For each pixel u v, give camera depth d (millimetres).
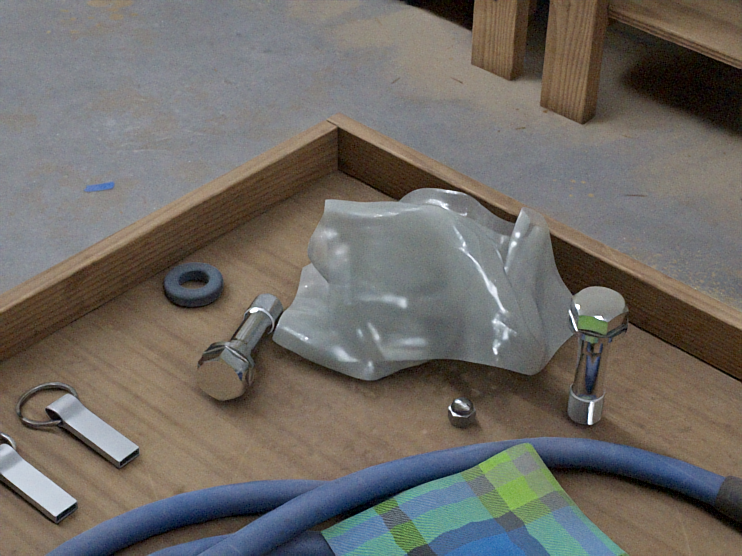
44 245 2051
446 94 2409
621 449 620
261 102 2379
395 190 792
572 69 2297
